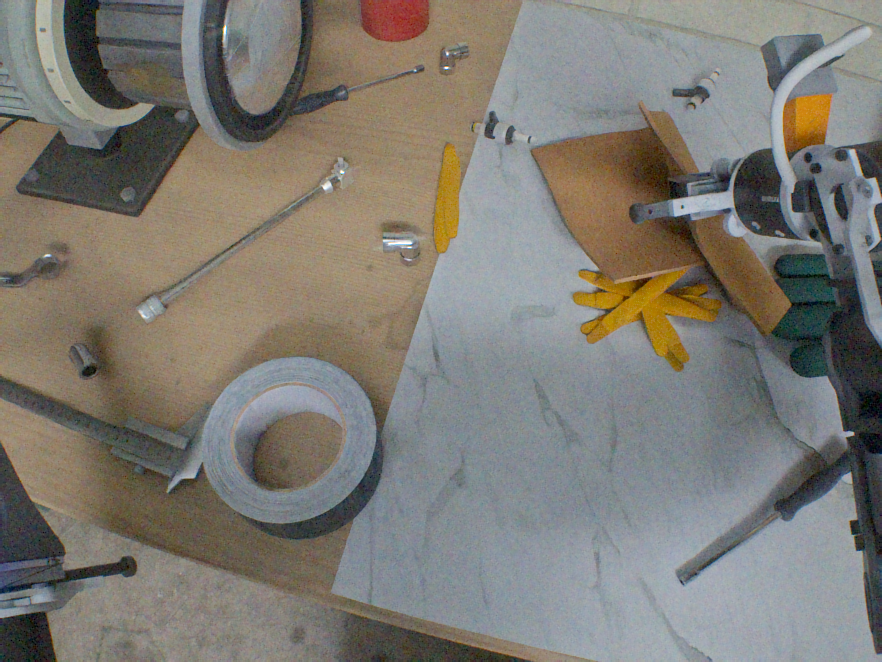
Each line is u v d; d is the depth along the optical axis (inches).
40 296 21.17
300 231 22.72
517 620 16.07
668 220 22.54
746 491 17.88
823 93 12.36
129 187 22.88
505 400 19.33
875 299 10.03
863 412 12.09
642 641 15.76
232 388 17.36
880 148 10.59
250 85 17.19
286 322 20.77
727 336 20.60
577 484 18.01
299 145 24.99
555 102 26.38
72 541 50.30
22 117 19.78
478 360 20.02
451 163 24.04
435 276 21.64
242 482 15.96
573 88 26.91
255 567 16.76
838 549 16.91
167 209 23.24
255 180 24.00
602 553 16.99
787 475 18.12
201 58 15.12
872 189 10.11
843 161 10.92
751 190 13.88
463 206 23.26
